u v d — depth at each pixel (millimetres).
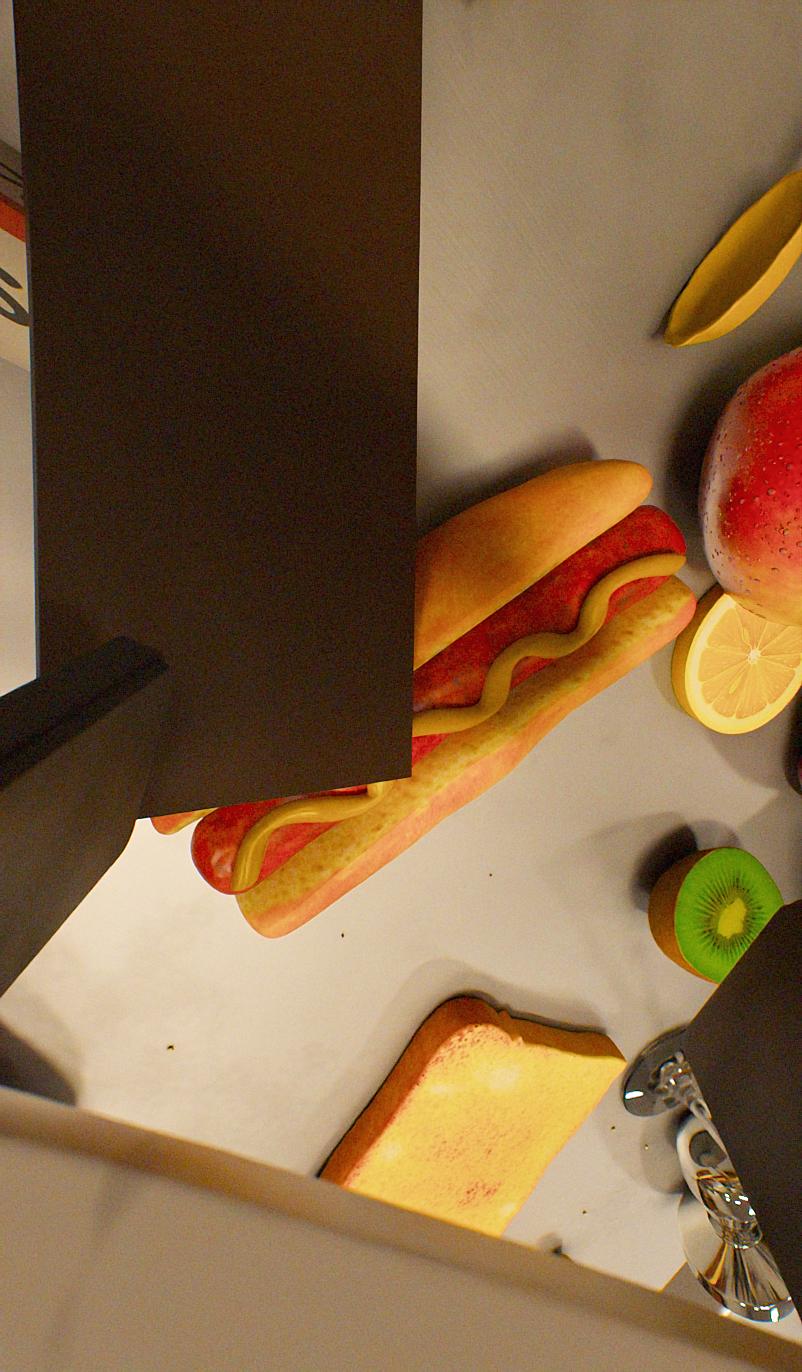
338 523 119
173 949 190
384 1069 240
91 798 64
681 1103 328
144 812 96
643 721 224
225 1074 214
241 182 102
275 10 105
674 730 231
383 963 221
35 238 82
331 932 208
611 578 143
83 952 180
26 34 81
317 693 118
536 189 152
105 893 176
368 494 124
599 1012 275
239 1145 228
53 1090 192
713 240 172
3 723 50
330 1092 234
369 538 125
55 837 59
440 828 209
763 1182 72
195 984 197
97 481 89
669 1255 383
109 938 181
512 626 147
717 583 214
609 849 241
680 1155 315
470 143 144
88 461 88
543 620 147
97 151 87
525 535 143
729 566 166
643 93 153
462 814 210
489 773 155
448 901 221
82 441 87
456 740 155
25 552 141
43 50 82
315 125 112
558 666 159
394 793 152
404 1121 233
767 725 248
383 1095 238
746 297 148
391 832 148
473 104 142
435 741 148
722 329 156
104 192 88
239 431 104
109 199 88
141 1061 200
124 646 71
